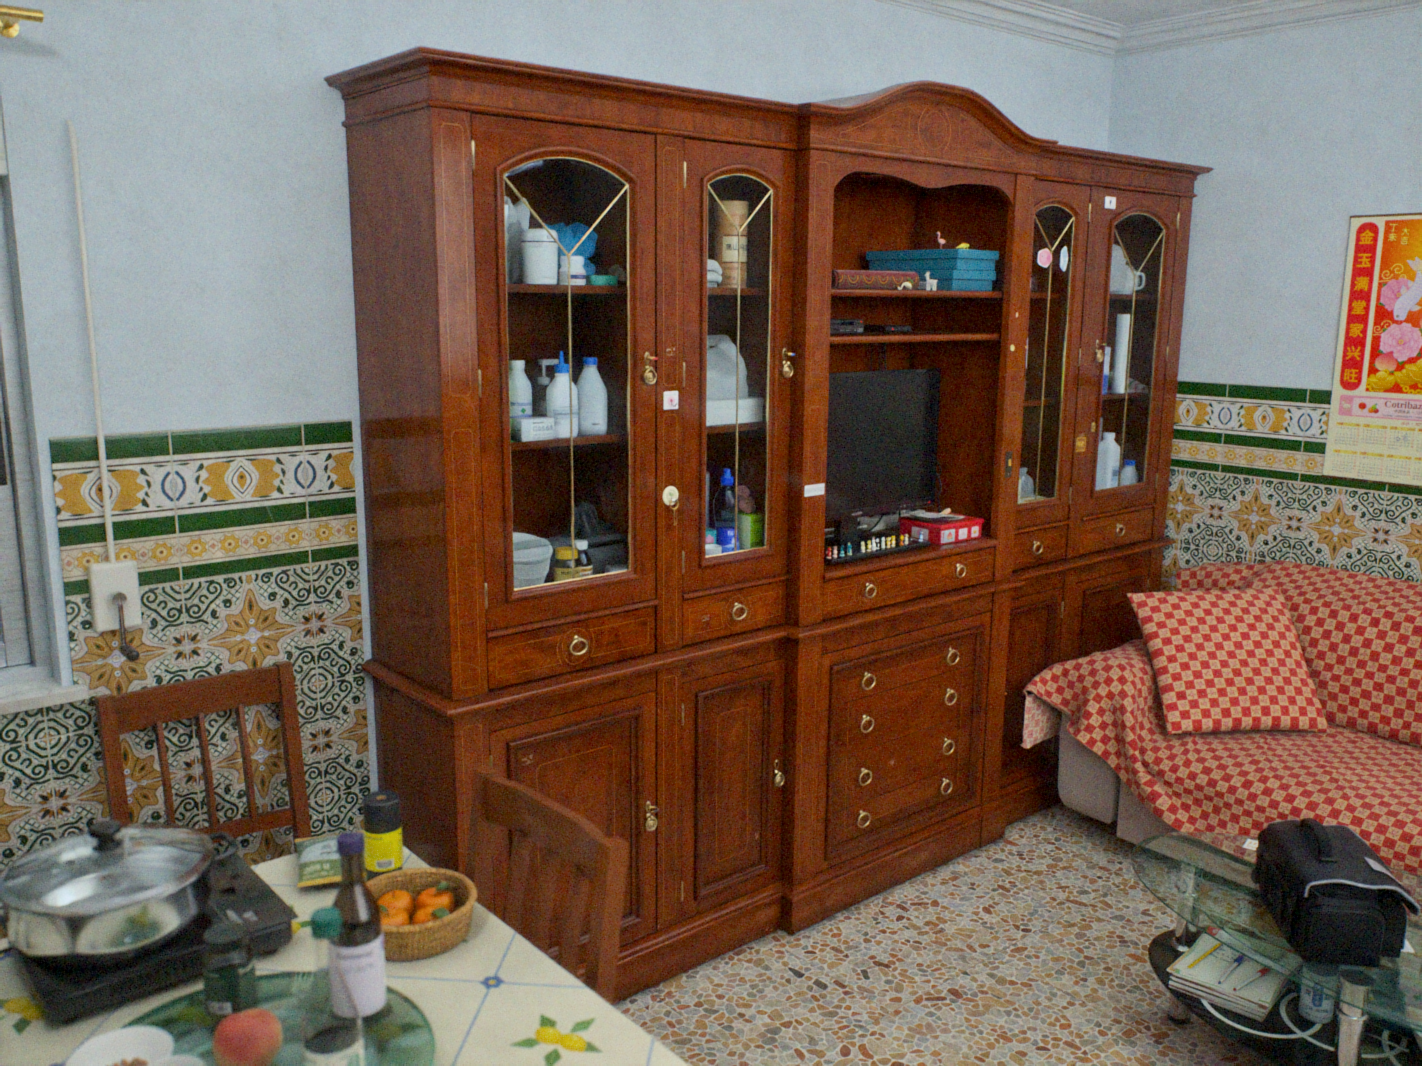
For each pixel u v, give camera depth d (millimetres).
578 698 2803
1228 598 3891
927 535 3634
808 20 3468
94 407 2406
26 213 2277
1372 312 3873
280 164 2567
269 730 2738
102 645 2477
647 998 3029
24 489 2414
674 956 3107
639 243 2714
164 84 2397
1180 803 3551
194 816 2657
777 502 3125
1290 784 3371
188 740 2622
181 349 2496
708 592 3003
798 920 3336
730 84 3320
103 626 2449
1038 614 4005
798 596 3168
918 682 3566
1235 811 3418
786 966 3180
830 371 3733
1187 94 4265
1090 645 4250
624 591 2842
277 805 2779
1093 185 3804
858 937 3328
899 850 3590
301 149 2591
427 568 2593
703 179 2795
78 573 2426
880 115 3080
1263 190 4103
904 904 3512
